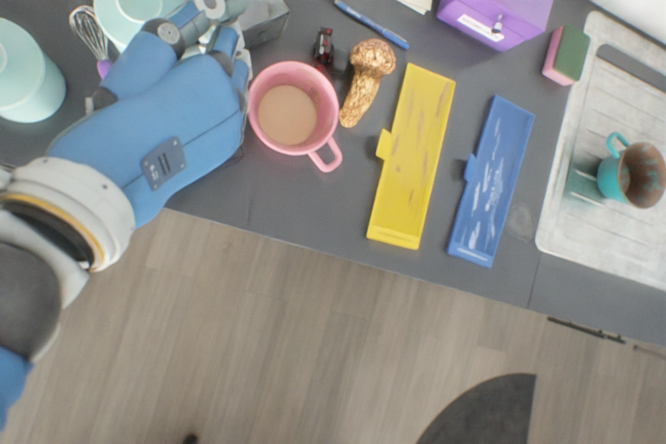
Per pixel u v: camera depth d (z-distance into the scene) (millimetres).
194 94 323
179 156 333
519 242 738
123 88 300
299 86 599
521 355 1864
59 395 1320
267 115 590
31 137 515
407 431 1691
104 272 1360
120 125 287
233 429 1483
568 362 1946
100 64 515
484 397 1793
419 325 1709
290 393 1546
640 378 2085
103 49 516
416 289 1705
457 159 700
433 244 686
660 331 844
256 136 599
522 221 740
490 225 718
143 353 1395
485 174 703
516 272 736
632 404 2067
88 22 499
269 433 1522
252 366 1504
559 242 763
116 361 1370
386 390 1664
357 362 1627
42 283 232
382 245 658
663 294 847
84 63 533
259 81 545
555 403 1922
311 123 609
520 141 725
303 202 620
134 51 311
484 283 716
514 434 1841
